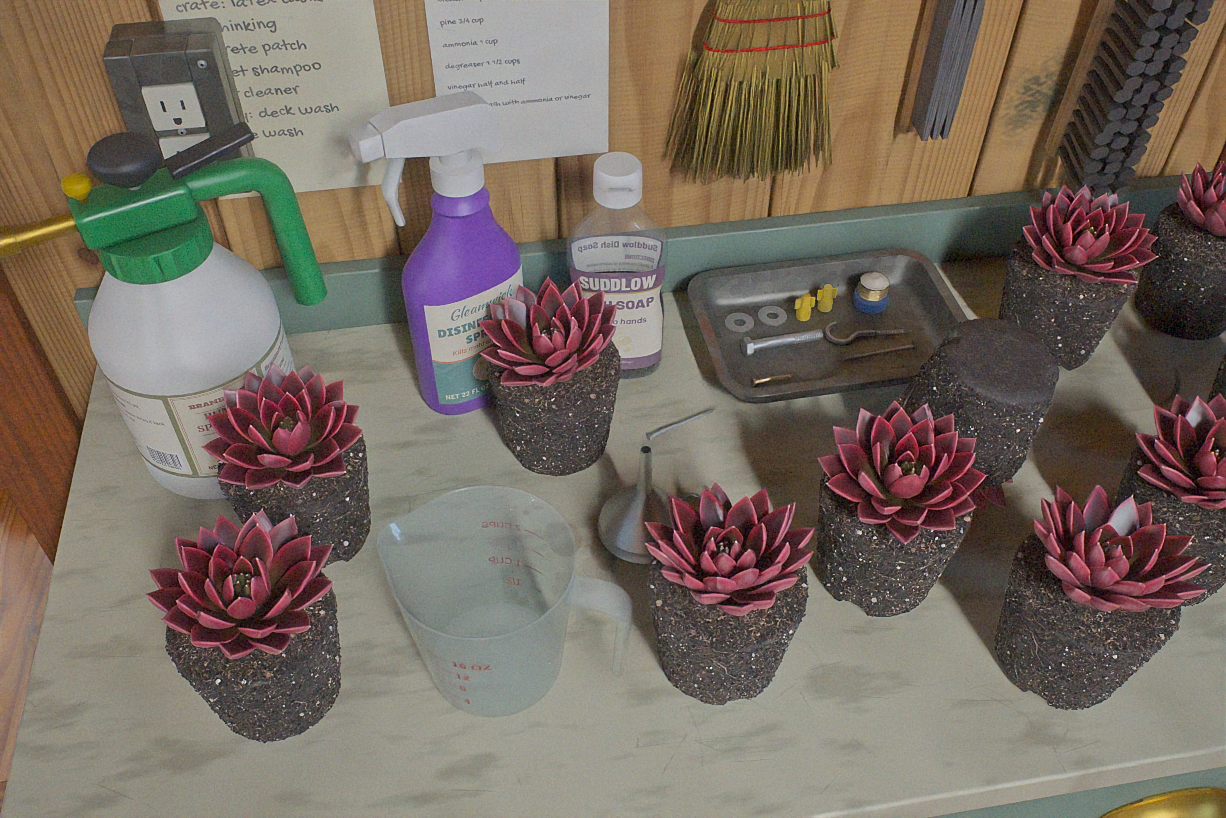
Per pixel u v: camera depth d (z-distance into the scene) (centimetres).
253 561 63.2
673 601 65.1
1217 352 92.5
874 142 92.2
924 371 75.8
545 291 79.5
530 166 88.2
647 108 86.2
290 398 71.1
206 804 65.4
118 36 72.9
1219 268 86.8
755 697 70.0
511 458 84.1
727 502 67.6
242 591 62.5
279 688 62.6
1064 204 85.8
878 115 90.3
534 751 67.7
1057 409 87.9
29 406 94.9
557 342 75.9
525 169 88.3
